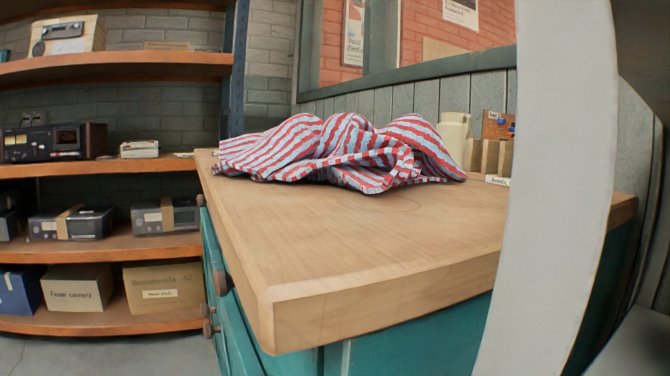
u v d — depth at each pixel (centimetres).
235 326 34.8
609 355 23.0
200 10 140.9
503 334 9.8
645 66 10.5
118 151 134.7
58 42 81.2
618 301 36.4
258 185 29.6
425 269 12.8
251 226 16.6
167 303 118.6
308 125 39.8
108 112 129.3
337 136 35.1
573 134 7.6
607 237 26.9
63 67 91.8
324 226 17.3
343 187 30.4
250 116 163.6
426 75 75.7
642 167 33.8
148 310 114.7
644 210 33.7
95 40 90.9
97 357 95.6
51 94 112.5
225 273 31.9
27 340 85.6
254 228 16.3
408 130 33.3
